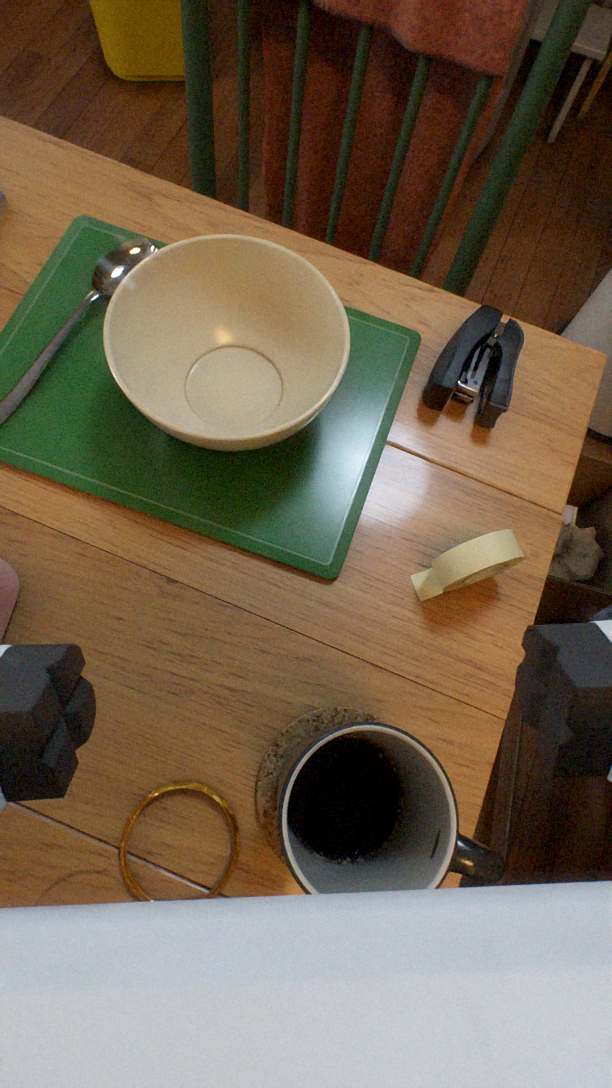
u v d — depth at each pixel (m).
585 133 1.599
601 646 0.081
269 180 0.777
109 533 0.371
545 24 1.374
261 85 1.546
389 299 0.447
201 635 0.356
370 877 0.275
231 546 0.375
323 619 0.366
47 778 0.080
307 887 0.229
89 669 0.344
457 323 0.445
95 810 0.321
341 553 0.374
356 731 0.270
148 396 0.359
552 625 0.086
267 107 0.688
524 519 0.399
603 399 1.200
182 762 0.333
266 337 0.399
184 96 1.509
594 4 1.494
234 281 0.382
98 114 1.464
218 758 0.335
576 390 0.436
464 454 0.411
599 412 1.232
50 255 0.432
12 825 0.316
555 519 0.401
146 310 0.365
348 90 0.664
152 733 0.336
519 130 0.582
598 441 1.297
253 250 0.365
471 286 1.400
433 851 0.250
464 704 0.357
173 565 0.368
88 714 0.092
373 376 0.417
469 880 1.001
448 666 0.363
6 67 1.486
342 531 0.378
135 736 0.335
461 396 0.409
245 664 0.353
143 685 0.344
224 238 0.358
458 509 0.397
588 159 1.569
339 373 0.335
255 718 0.344
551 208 1.501
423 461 0.406
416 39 0.545
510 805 0.935
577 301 1.414
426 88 0.626
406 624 0.369
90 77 1.501
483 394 0.421
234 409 0.390
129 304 0.351
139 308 0.360
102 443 0.382
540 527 0.398
